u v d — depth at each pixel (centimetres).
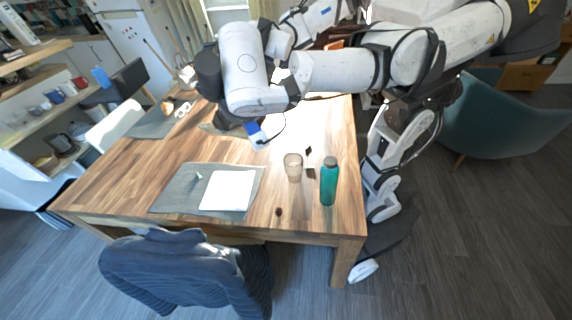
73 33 264.0
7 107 145.4
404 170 186.1
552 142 195.5
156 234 69.7
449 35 33.8
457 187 170.2
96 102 160.7
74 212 88.7
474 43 35.0
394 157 91.7
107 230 107.8
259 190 88.1
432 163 189.1
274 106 31.5
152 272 65.6
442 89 70.8
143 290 86.9
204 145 110.8
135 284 75.4
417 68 32.6
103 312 128.4
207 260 63.6
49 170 154.5
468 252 136.3
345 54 32.9
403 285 126.5
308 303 123.9
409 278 128.8
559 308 113.5
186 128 122.5
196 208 83.9
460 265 131.5
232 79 29.2
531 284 121.9
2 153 130.9
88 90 174.8
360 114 247.7
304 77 30.9
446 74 59.6
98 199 91.2
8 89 146.9
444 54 33.6
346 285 128.8
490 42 35.7
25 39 147.6
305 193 85.3
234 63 29.0
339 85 34.4
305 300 125.0
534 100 241.4
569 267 126.2
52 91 155.6
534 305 115.2
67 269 148.1
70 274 145.6
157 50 232.6
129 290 82.0
